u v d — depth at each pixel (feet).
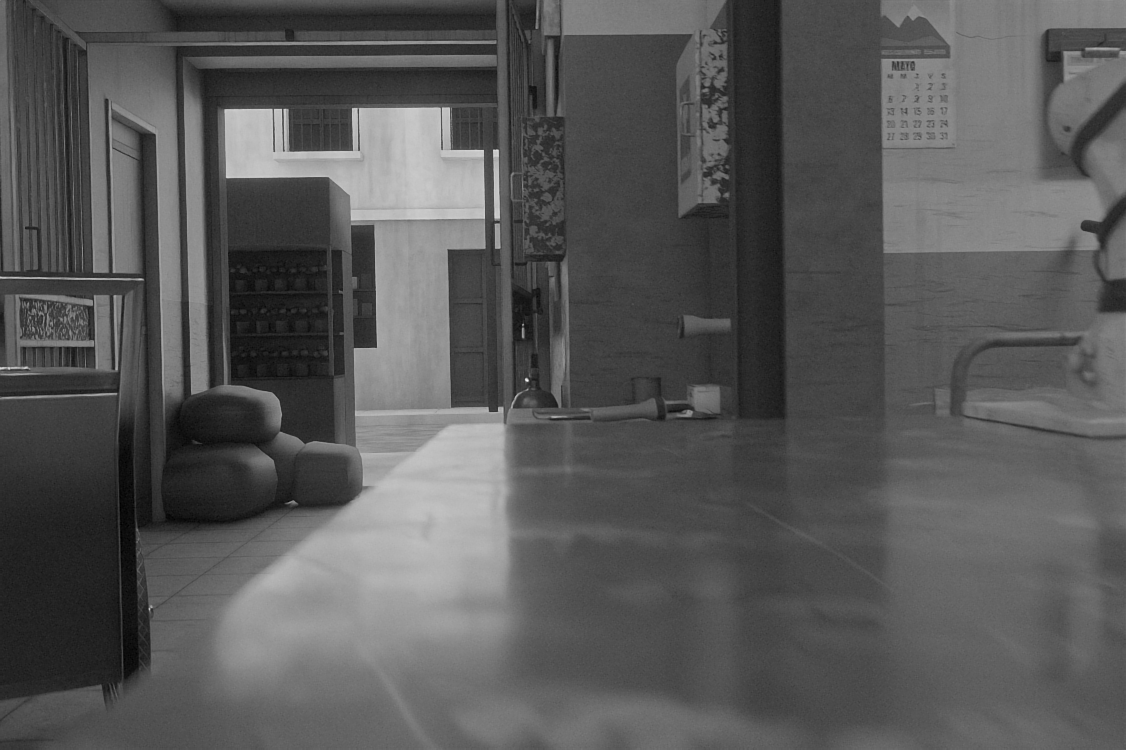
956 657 1.102
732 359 7.446
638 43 10.210
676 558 1.632
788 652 1.130
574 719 0.940
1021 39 10.356
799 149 7.324
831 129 7.330
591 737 0.896
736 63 7.443
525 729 0.917
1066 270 10.421
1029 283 10.409
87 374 6.869
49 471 6.765
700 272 10.280
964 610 1.291
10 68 13.079
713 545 1.731
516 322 13.574
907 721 0.921
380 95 23.719
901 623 1.238
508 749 0.872
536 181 10.624
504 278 13.311
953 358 10.395
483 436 3.884
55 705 9.893
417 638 1.209
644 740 0.887
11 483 6.659
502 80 13.257
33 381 6.715
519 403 12.000
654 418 8.063
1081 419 3.493
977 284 10.389
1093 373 4.023
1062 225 10.410
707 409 8.397
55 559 6.787
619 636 1.203
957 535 1.782
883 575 1.490
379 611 1.336
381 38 16.499
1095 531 1.796
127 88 18.904
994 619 1.248
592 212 10.227
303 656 1.146
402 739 0.899
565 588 1.444
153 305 20.291
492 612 1.321
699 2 10.225
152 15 20.276
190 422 20.724
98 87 17.593
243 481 20.076
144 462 19.992
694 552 1.676
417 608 1.348
